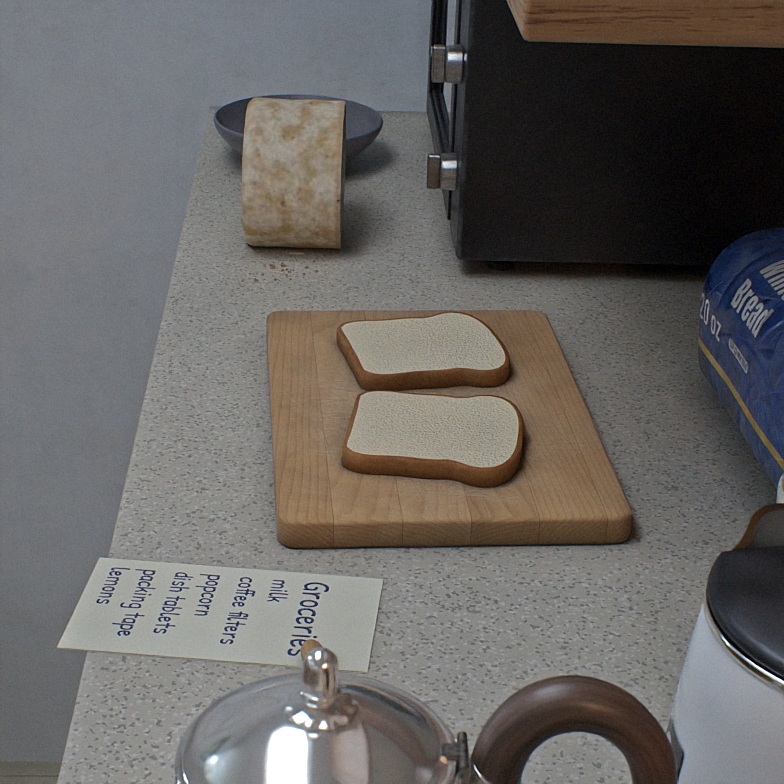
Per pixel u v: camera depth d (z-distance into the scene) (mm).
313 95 1761
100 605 956
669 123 1378
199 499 1072
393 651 927
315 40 1851
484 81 1358
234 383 1230
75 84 1863
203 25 1840
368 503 1035
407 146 1769
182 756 469
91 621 941
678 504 1089
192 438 1148
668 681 910
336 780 450
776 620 562
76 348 2001
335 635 937
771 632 558
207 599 965
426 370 1183
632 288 1427
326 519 1015
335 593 976
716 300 1191
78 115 1878
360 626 946
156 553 1011
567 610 970
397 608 966
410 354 1207
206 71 1862
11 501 2088
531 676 910
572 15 667
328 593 976
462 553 1024
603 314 1373
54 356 2005
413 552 1023
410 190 1640
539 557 1023
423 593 981
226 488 1087
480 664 918
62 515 2099
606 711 461
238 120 1724
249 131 1426
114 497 2090
